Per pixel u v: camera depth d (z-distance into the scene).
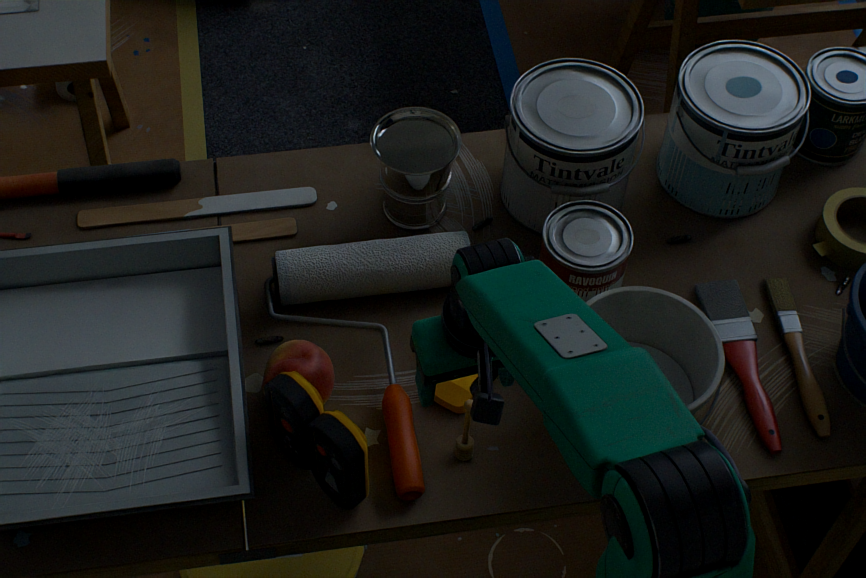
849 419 1.436
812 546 2.209
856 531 1.642
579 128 1.485
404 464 1.349
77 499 1.290
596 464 0.760
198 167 1.640
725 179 1.552
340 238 1.576
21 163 2.697
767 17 2.649
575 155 1.458
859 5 2.675
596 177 1.495
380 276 1.479
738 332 1.485
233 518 1.343
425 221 1.578
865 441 1.419
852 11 2.674
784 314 1.505
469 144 1.677
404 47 2.942
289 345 1.396
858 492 1.605
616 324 1.417
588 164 1.472
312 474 1.377
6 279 1.486
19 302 1.485
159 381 1.403
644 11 2.492
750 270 1.561
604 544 2.201
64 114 2.786
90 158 2.307
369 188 1.626
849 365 1.432
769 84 1.537
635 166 1.660
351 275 1.473
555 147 1.468
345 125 2.789
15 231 1.569
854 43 2.827
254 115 2.800
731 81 1.538
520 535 2.208
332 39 2.953
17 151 2.717
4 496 1.292
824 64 1.622
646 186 1.640
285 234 1.571
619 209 1.600
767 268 1.564
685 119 1.528
